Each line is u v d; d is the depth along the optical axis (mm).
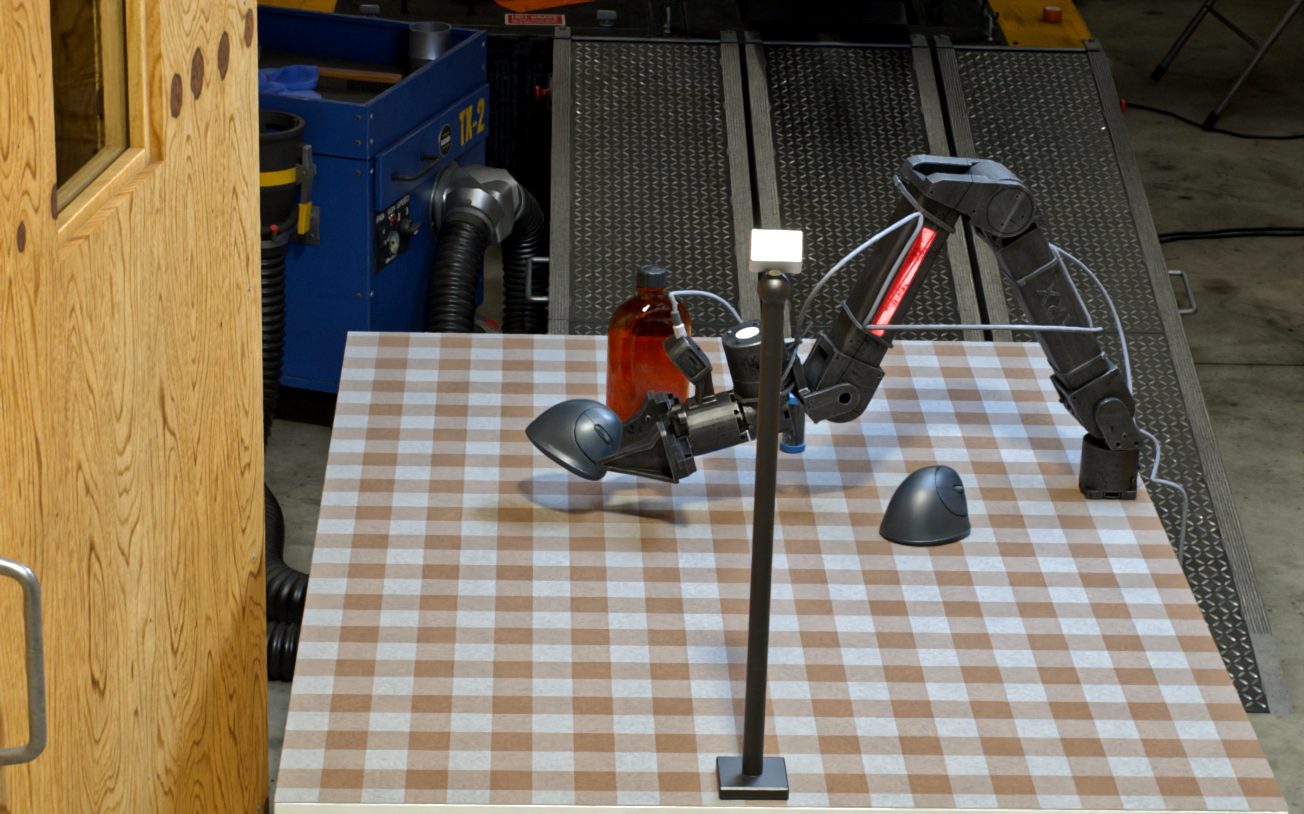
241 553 3388
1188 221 7228
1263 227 7180
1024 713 2975
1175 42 8251
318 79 5965
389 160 5604
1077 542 3343
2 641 2648
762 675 2784
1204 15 8227
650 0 7057
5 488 2624
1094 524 3388
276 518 5347
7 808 2696
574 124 6435
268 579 5119
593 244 6050
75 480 2805
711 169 6302
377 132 5574
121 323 2901
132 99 2956
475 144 6034
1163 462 5518
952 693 3009
